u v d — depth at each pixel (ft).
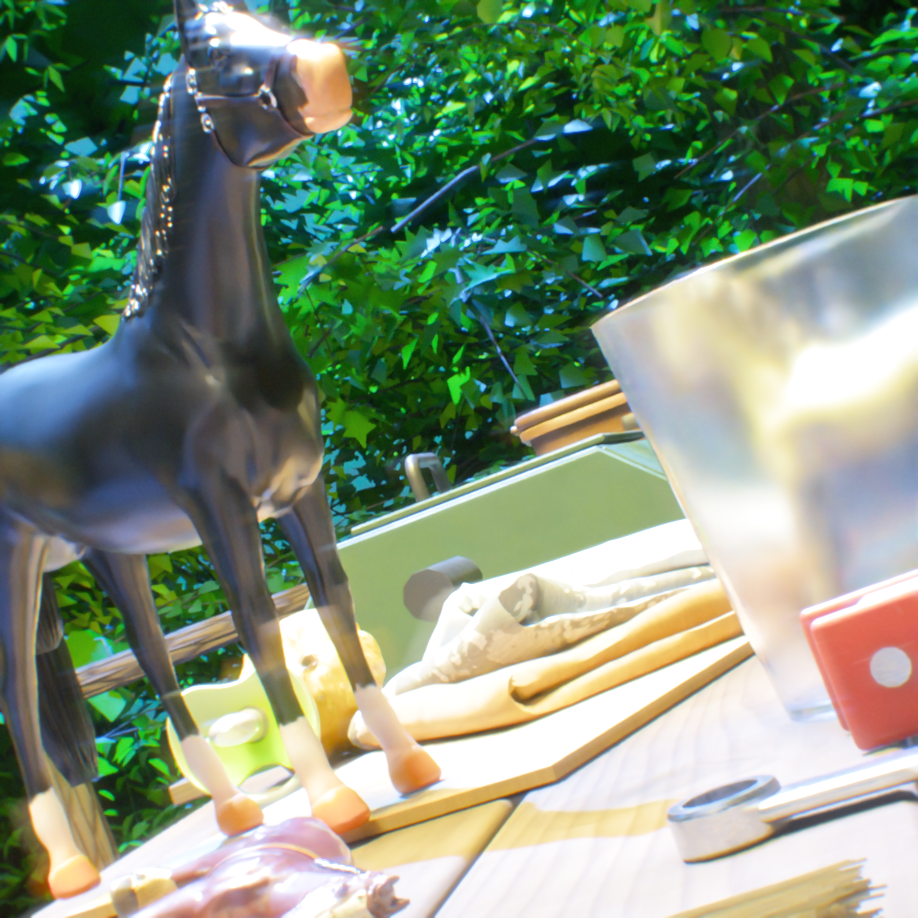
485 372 31.844
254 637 1.858
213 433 1.842
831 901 0.809
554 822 1.548
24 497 2.046
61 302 23.157
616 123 15.334
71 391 1.966
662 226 51.140
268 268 1.864
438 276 31.417
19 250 48.834
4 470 2.064
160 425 1.871
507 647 2.377
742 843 1.175
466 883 1.422
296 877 1.276
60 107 46.114
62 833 2.191
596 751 1.832
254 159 1.751
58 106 47.552
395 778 1.949
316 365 16.025
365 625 4.072
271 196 47.899
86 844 9.299
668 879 1.175
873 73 20.298
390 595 4.062
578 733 1.918
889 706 1.337
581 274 37.002
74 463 1.945
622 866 1.267
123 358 1.913
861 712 1.339
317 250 14.627
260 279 1.843
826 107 30.992
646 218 50.022
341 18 19.248
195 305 1.848
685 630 2.305
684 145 49.008
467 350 43.853
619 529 3.976
